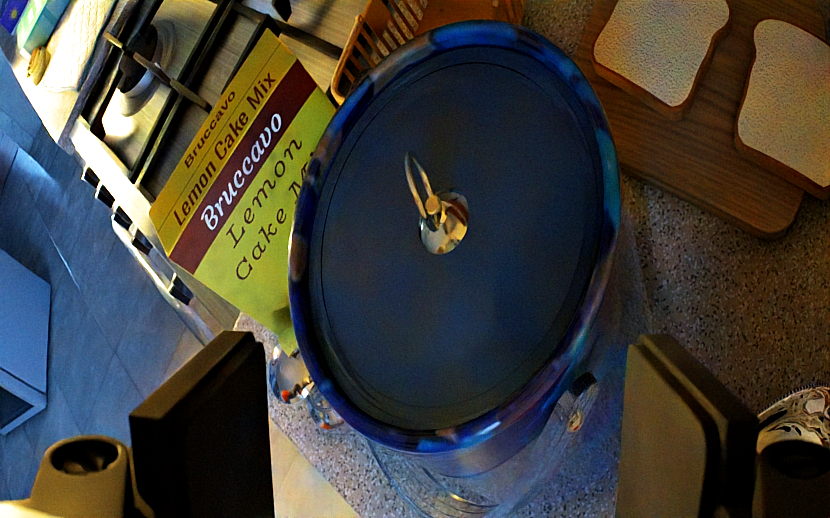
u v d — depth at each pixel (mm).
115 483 60
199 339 878
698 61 477
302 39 741
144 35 901
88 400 2100
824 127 410
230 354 95
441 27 367
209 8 879
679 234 476
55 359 2280
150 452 70
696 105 481
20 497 2179
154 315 2053
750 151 437
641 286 376
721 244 458
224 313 677
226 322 672
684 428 77
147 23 890
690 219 475
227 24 838
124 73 894
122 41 984
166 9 942
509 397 285
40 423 2223
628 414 104
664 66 489
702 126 474
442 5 650
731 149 457
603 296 282
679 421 79
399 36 668
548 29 588
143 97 883
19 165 3015
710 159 463
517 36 342
